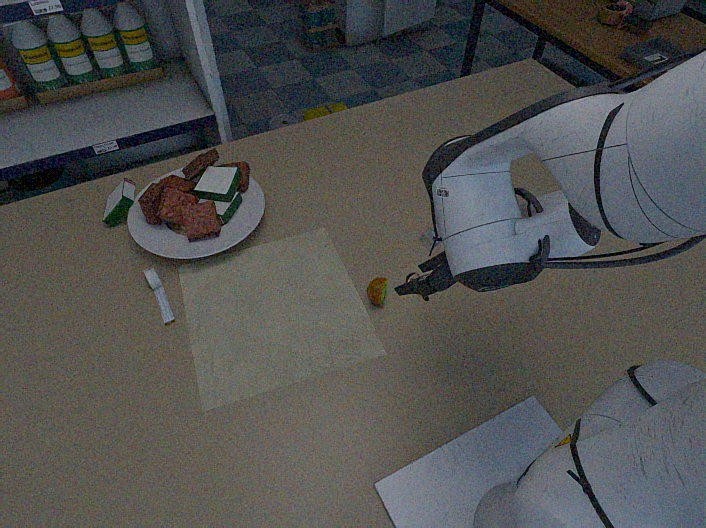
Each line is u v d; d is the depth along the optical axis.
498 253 0.513
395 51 3.484
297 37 3.601
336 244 1.074
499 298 0.986
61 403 0.829
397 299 0.980
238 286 0.995
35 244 1.062
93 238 1.076
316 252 1.057
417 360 0.892
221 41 3.544
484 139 0.477
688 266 1.048
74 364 0.877
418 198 1.175
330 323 0.940
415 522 0.709
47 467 0.762
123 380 0.858
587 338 0.928
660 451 0.336
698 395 0.330
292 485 0.750
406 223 1.120
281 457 0.777
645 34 2.005
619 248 1.079
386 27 3.376
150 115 1.373
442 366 0.885
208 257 1.045
